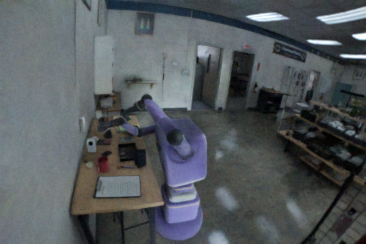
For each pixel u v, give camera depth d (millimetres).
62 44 898
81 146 1463
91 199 1005
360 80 7374
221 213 2054
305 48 6416
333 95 8470
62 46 902
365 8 2390
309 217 1955
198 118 5113
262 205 2195
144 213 1949
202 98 6797
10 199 407
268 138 4290
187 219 1709
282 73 6482
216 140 3922
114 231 1651
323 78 7627
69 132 1108
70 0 959
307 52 6546
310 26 3707
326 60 7222
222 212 2070
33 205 513
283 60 6243
